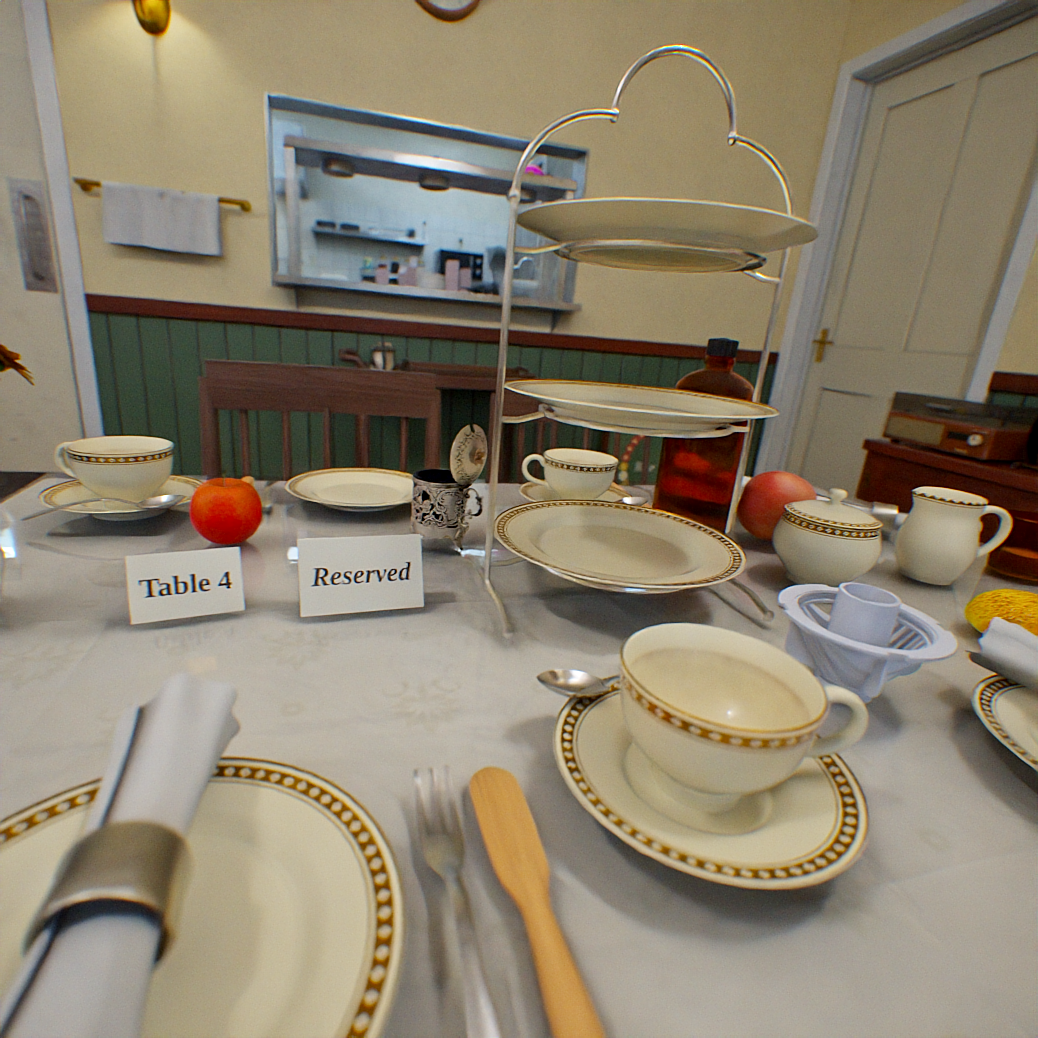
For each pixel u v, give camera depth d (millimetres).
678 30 2339
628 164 2451
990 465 1617
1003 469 1570
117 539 552
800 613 376
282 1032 171
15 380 2185
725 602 530
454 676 384
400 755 310
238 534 530
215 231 2084
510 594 509
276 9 1998
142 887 167
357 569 443
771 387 2957
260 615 439
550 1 2196
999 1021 207
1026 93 1963
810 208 2702
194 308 2197
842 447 2692
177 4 1929
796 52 2483
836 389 2705
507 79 2240
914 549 592
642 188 2497
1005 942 236
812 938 231
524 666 402
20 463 2274
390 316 2399
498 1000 201
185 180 2082
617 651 431
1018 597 479
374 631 430
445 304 2440
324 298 2316
